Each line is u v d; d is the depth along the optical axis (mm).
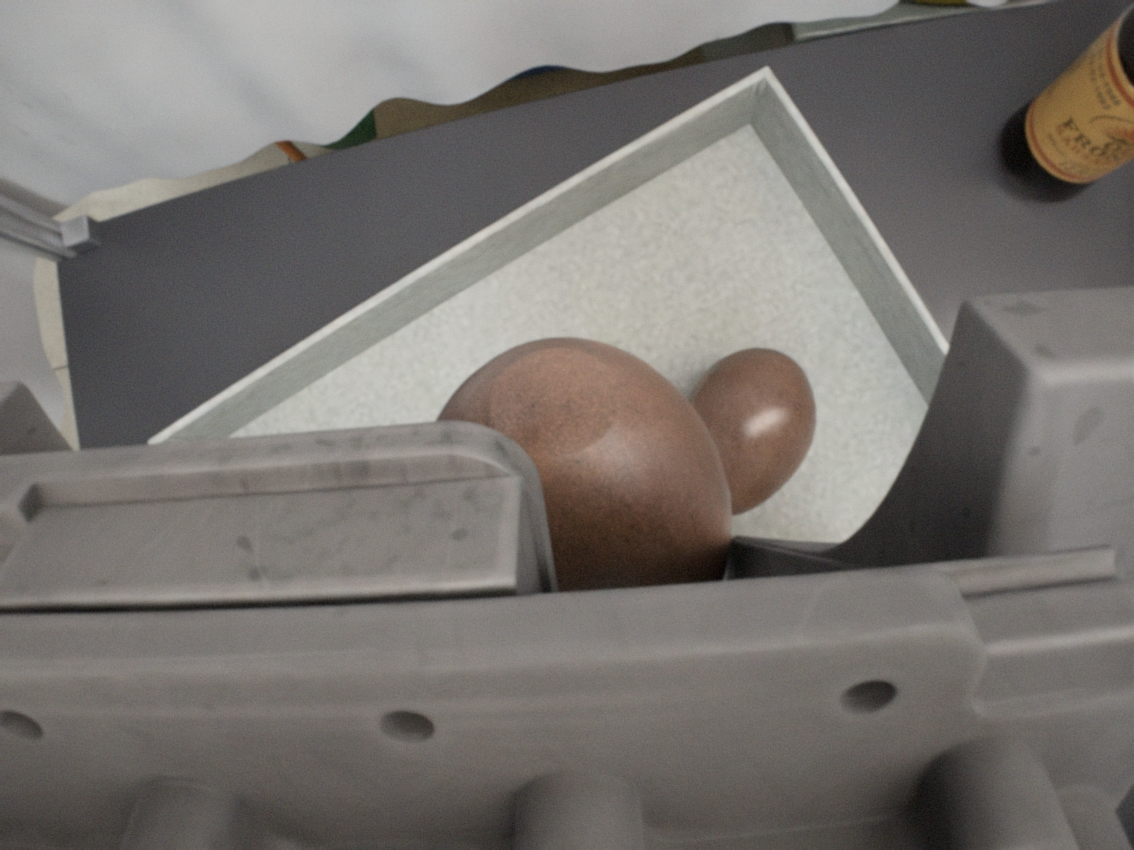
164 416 499
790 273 404
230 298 500
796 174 390
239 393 369
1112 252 462
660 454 122
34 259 511
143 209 509
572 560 120
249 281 500
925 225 471
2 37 323
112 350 505
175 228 506
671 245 409
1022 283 465
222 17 351
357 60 447
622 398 120
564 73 810
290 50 399
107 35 347
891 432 396
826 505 397
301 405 418
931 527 64
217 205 505
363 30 417
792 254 404
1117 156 384
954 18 477
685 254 408
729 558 160
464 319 414
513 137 493
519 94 812
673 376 406
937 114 475
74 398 505
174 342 502
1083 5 472
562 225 404
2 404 56
